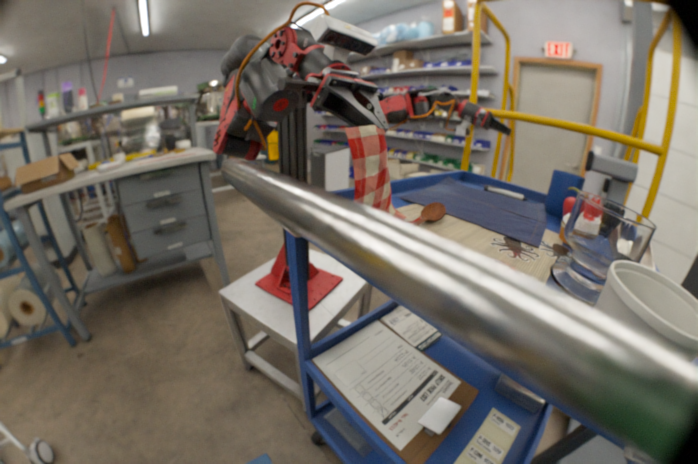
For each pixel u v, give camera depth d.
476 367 0.484
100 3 1.551
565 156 2.024
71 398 0.662
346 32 0.219
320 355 0.536
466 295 0.052
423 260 0.062
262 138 0.398
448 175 0.615
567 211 0.345
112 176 0.853
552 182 0.424
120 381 0.831
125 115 1.982
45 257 0.754
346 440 0.600
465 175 0.669
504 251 0.279
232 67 0.436
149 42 3.290
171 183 1.081
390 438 0.356
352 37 0.229
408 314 0.660
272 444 0.719
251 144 0.430
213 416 0.791
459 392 0.428
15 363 0.665
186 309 1.351
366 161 0.245
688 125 0.737
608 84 1.322
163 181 1.052
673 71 0.166
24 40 1.319
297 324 0.457
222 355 1.081
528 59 1.907
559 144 2.042
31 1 0.824
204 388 0.902
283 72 0.328
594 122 1.581
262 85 0.319
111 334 1.072
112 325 1.134
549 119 0.470
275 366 1.053
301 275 0.395
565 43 1.485
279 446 0.714
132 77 3.771
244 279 0.893
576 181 0.370
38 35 1.428
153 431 0.671
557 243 0.300
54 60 2.328
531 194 0.522
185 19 2.795
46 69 2.446
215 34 3.713
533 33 1.731
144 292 1.451
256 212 2.873
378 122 0.250
